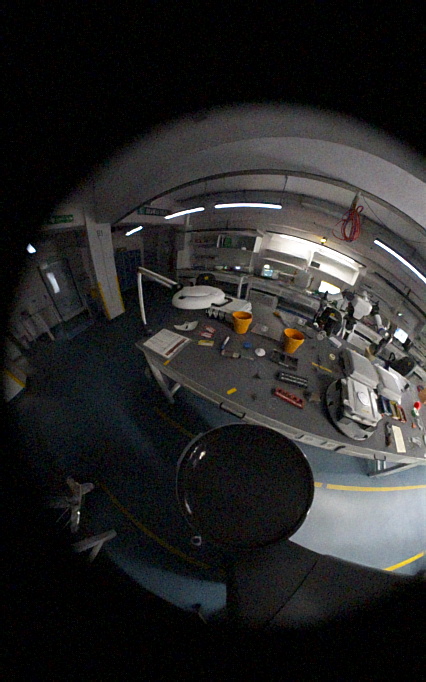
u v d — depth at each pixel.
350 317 1.511
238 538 0.172
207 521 0.190
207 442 0.361
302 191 1.177
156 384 1.198
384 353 3.173
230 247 2.870
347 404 0.575
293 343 0.848
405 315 2.295
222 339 0.886
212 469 0.306
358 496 0.870
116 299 1.785
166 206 1.440
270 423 0.646
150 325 2.133
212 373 0.677
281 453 0.387
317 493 0.928
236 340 0.909
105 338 1.556
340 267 2.434
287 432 0.669
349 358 0.946
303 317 3.321
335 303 2.554
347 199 0.946
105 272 1.190
